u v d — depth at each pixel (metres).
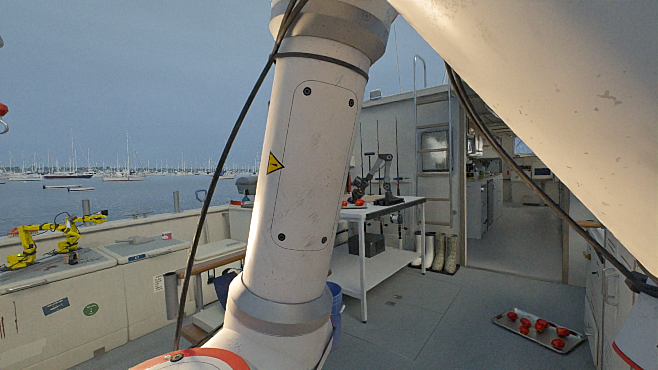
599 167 0.091
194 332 1.214
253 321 0.258
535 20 0.083
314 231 0.260
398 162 3.596
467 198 4.364
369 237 3.072
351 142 0.269
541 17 0.082
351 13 0.220
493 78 0.102
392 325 2.082
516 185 7.747
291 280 0.262
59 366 1.717
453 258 3.072
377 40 0.242
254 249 0.271
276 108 0.253
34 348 1.631
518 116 0.104
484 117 5.138
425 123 3.346
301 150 0.244
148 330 2.101
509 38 0.089
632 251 0.106
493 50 0.095
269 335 0.256
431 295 2.528
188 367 0.219
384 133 3.686
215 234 3.264
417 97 3.372
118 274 1.950
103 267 1.880
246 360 0.236
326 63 0.234
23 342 1.597
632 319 0.193
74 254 1.889
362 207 2.315
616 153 0.085
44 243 2.150
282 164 0.250
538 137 0.103
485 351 1.756
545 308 2.230
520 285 2.655
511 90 0.099
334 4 0.217
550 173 6.467
